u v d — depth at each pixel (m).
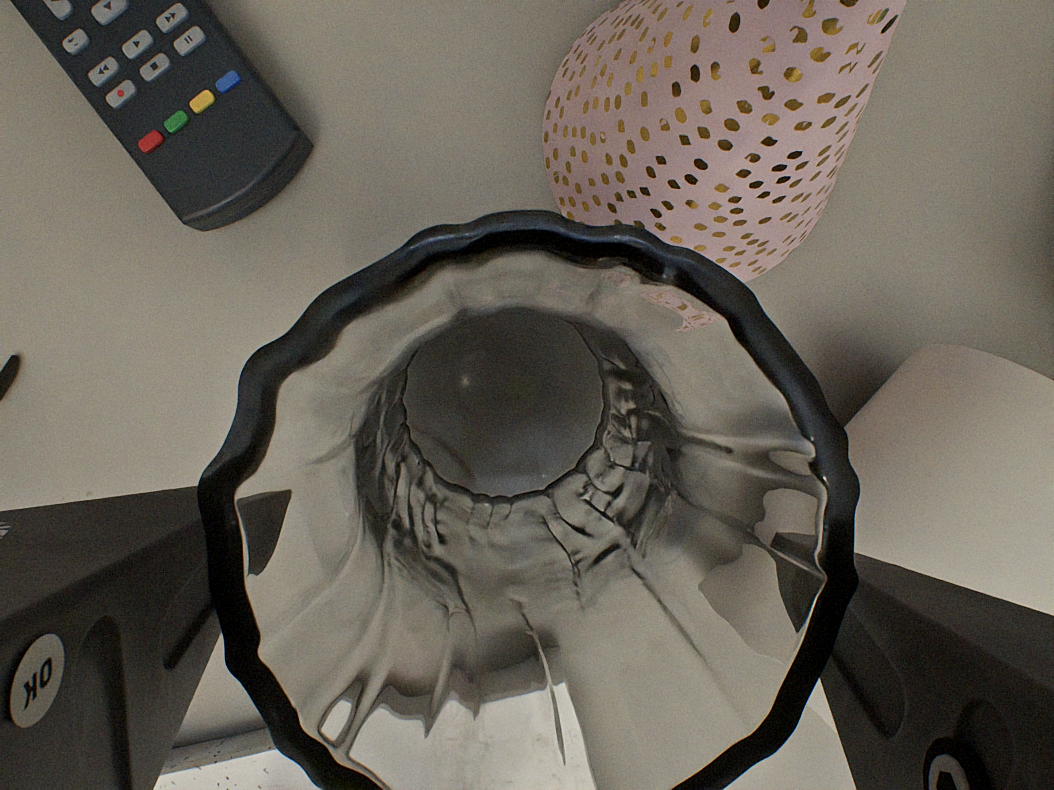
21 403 0.273
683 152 0.203
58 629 0.051
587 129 0.238
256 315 0.273
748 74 0.170
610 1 0.267
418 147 0.270
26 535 0.064
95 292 0.271
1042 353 0.284
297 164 0.259
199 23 0.241
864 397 0.283
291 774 0.270
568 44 0.268
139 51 0.240
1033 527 0.190
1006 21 0.272
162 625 0.068
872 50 0.156
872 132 0.275
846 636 0.085
